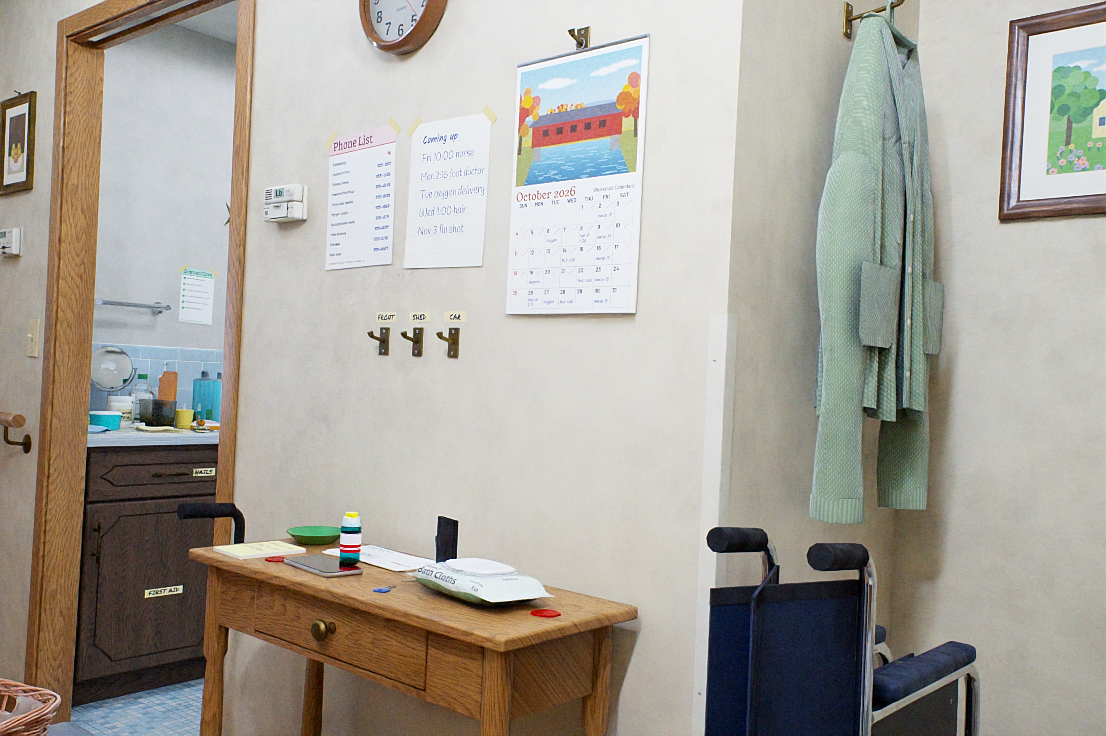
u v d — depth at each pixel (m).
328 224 2.110
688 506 1.494
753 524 1.539
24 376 3.109
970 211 1.875
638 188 1.562
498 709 1.339
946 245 1.901
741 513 1.511
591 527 1.615
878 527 1.893
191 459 3.332
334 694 2.040
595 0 1.649
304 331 2.156
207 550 1.817
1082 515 1.735
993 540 1.828
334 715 2.038
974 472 1.853
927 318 1.707
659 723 1.515
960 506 1.868
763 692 1.180
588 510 1.620
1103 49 1.735
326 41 2.137
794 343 1.621
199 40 3.964
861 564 1.194
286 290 2.205
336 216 2.093
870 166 1.556
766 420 1.560
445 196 1.872
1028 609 1.786
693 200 1.507
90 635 3.104
